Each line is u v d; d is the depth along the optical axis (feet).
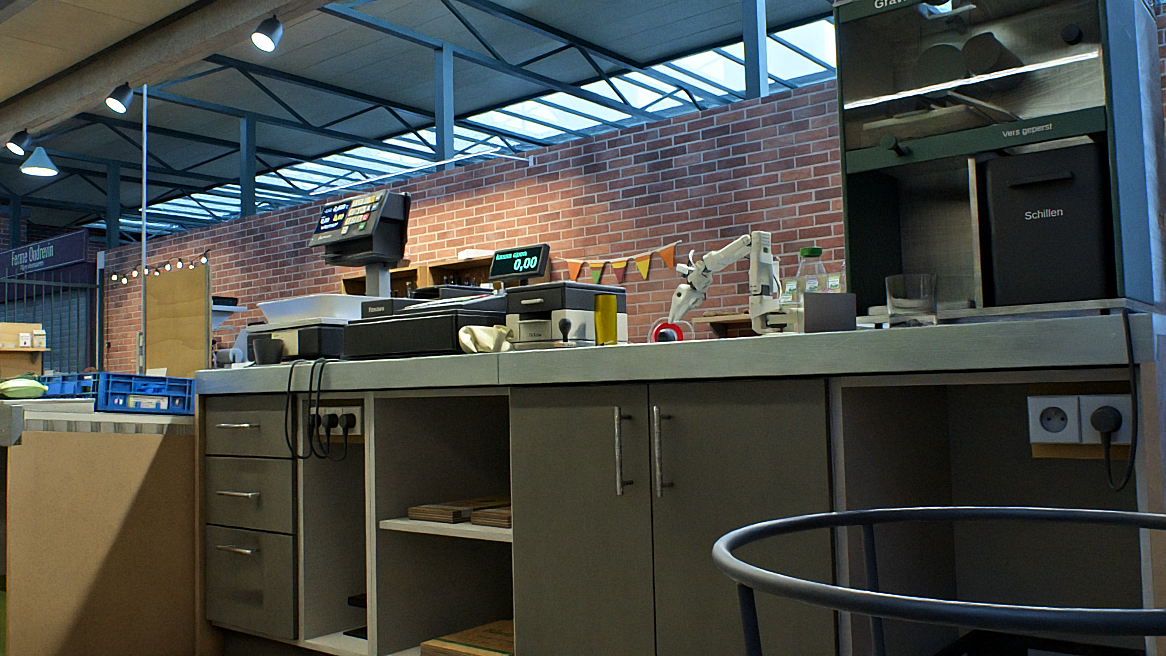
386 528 7.970
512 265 8.664
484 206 25.619
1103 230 5.136
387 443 8.149
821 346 5.448
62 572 8.516
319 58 33.258
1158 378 4.450
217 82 35.472
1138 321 4.467
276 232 31.525
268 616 8.787
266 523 8.854
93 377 9.129
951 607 0.390
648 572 6.206
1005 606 0.382
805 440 5.560
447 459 8.659
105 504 8.842
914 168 6.316
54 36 15.616
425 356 7.943
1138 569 6.069
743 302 20.670
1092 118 5.109
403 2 28.695
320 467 8.792
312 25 30.277
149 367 21.875
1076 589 6.287
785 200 20.137
